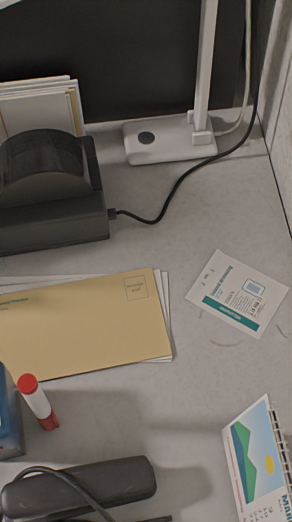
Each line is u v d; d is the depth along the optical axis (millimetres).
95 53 756
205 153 822
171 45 761
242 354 709
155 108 852
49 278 753
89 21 715
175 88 825
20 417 678
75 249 772
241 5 724
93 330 719
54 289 743
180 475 650
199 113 784
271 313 731
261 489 575
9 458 657
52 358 704
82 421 676
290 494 525
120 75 792
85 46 745
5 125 777
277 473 546
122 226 787
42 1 684
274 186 813
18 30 712
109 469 604
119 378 697
